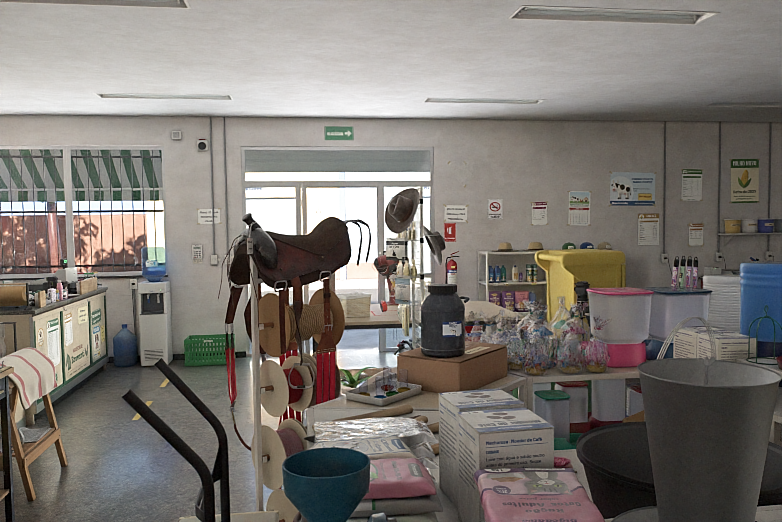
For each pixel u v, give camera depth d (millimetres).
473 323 6035
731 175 9190
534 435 1365
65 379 6294
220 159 8196
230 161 8215
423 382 2657
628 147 8953
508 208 8758
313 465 1094
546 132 8777
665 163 9020
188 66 5619
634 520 1416
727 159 9170
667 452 1215
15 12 4171
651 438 1257
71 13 4205
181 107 7511
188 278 8218
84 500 4002
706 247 9196
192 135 8133
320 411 2383
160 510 3845
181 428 5419
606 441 2103
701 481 1179
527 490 1181
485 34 4793
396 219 5090
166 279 8180
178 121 8101
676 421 1187
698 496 1186
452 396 1625
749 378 1300
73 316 6583
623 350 3038
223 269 8273
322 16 4333
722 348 2585
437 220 8630
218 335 8227
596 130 8875
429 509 1230
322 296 3301
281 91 6703
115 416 5794
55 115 7896
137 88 6467
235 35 4733
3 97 6815
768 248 9311
